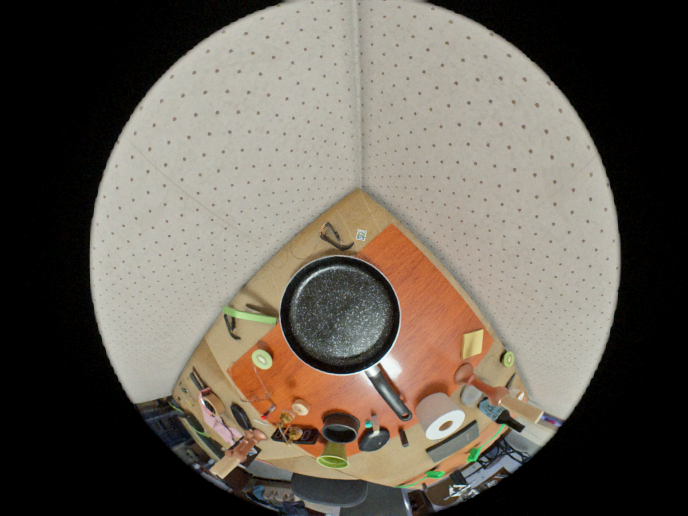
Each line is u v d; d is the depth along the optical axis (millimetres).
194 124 56
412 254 380
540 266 119
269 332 339
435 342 315
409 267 372
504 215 152
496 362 271
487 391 156
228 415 229
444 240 330
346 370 279
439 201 262
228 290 340
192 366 283
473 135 112
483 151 118
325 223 384
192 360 292
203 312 288
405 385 287
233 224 231
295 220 375
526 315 180
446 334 318
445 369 290
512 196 121
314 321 340
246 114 103
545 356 114
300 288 360
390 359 312
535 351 157
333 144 261
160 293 128
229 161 141
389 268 373
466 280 345
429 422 178
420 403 260
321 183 338
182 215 124
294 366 312
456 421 159
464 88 64
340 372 271
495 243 199
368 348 318
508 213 143
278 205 293
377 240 394
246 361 312
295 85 107
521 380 211
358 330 331
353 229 409
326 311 346
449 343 311
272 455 172
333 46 61
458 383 259
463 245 282
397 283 362
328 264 366
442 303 342
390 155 270
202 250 198
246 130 124
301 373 307
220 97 54
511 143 74
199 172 112
